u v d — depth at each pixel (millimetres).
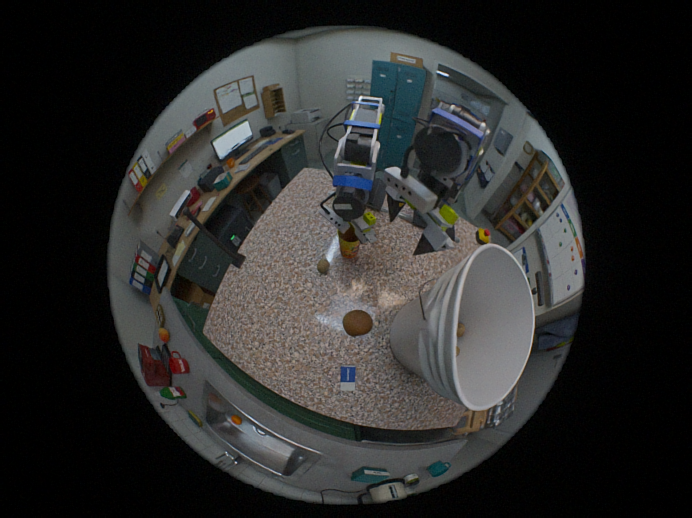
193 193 843
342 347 464
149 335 313
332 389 404
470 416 376
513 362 134
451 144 108
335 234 629
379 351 458
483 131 85
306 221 655
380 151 1755
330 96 1382
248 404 300
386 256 593
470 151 120
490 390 128
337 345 467
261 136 1371
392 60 433
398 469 154
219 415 295
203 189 926
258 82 643
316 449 239
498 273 242
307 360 443
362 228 391
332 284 548
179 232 751
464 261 218
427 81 661
